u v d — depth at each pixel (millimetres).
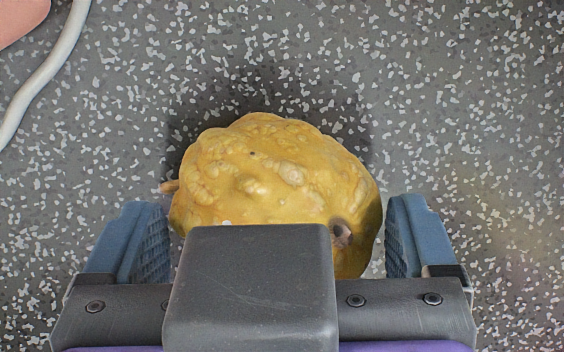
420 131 265
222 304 123
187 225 214
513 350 301
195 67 252
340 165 218
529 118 265
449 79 258
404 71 256
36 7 222
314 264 133
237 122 239
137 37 247
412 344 142
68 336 149
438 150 268
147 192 268
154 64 251
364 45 252
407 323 149
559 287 292
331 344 119
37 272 277
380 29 251
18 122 251
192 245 141
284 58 253
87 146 260
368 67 255
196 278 131
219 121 259
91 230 272
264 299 124
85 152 261
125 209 210
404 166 269
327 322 119
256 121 228
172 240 275
